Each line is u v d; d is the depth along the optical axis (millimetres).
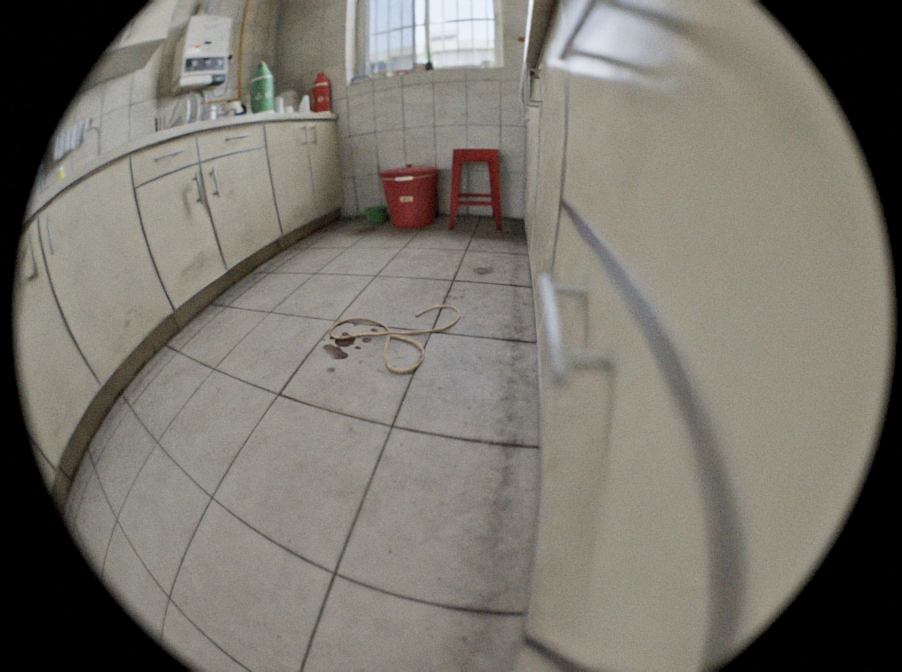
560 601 116
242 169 886
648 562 61
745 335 51
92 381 278
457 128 1414
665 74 66
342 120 1455
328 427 483
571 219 303
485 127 1382
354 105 1383
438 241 1318
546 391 380
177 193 590
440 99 1313
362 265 1112
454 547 308
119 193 322
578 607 90
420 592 246
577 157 263
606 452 143
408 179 1305
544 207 558
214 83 717
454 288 925
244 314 828
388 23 1065
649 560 61
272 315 817
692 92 54
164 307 630
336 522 329
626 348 143
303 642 136
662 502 73
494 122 1353
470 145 1467
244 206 966
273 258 1284
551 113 417
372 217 1614
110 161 224
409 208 1437
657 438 93
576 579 113
